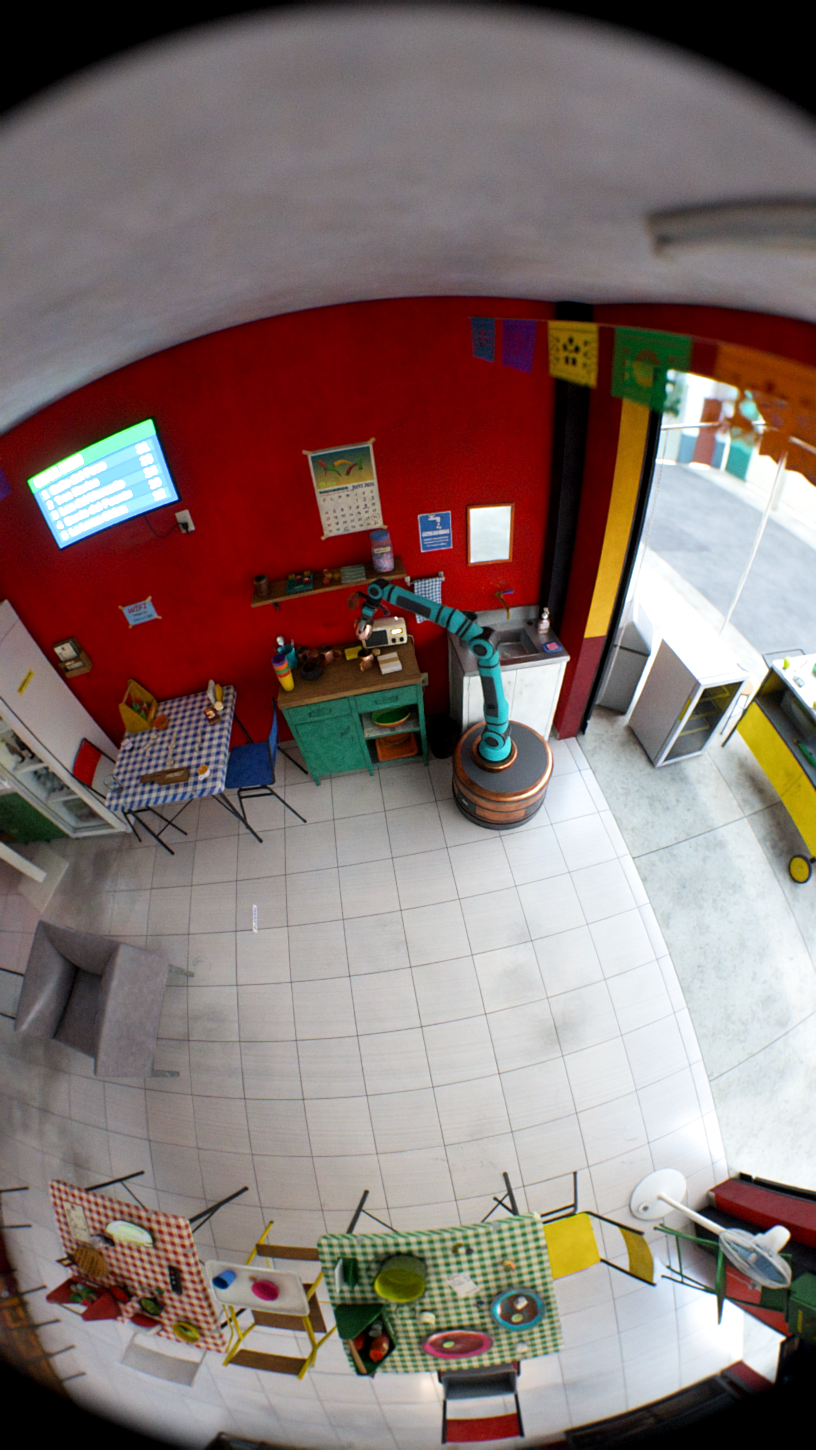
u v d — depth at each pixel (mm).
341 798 2848
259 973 2119
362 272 683
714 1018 1630
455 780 2487
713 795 2532
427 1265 670
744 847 2246
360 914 2325
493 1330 410
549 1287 533
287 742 3120
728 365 405
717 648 2264
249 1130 1515
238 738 2999
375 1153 1444
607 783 2712
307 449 1617
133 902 2419
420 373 1411
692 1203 931
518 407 1569
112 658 2238
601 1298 632
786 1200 515
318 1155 1436
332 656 2376
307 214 284
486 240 452
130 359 1002
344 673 2356
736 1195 777
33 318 265
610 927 2104
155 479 1442
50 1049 1675
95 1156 1240
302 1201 1245
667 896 2156
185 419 1367
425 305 1158
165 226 200
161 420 1335
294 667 2424
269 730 2992
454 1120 1541
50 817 2402
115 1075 1236
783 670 2038
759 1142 1041
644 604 4013
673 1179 1065
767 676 2171
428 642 2627
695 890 2142
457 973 2060
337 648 2509
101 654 2194
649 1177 1121
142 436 1275
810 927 1780
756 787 2509
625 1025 1735
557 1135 1413
